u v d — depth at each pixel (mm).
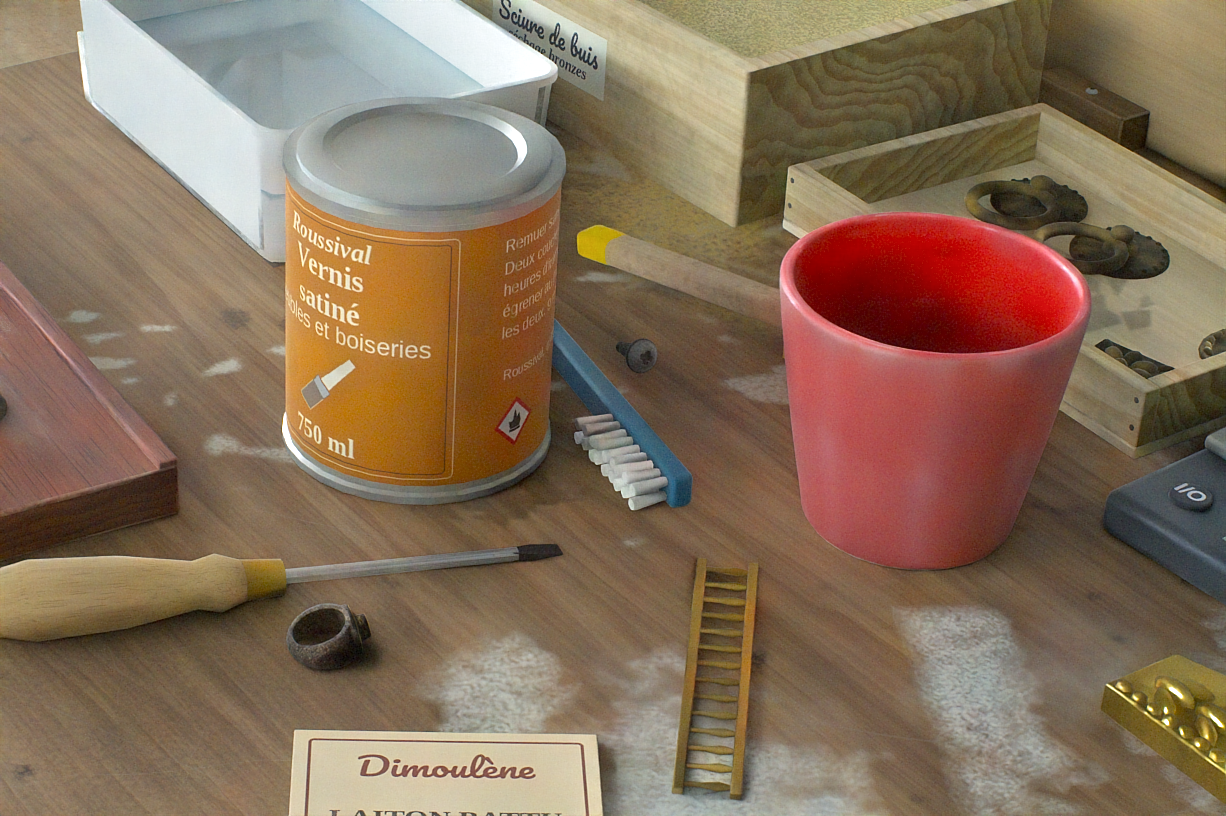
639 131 1206
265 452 993
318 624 894
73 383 989
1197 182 1241
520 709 866
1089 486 1003
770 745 857
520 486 982
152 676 870
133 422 961
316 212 927
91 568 880
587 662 891
